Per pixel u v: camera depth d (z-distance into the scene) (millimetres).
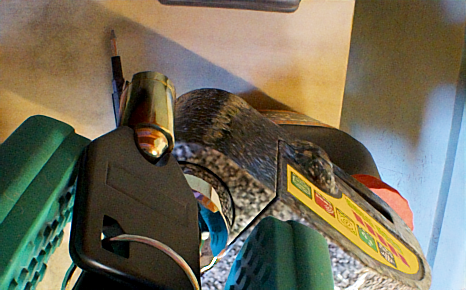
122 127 69
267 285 65
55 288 1242
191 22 369
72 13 348
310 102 410
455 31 431
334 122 419
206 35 375
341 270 99
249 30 380
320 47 395
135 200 66
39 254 59
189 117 97
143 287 62
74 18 350
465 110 419
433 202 476
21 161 54
